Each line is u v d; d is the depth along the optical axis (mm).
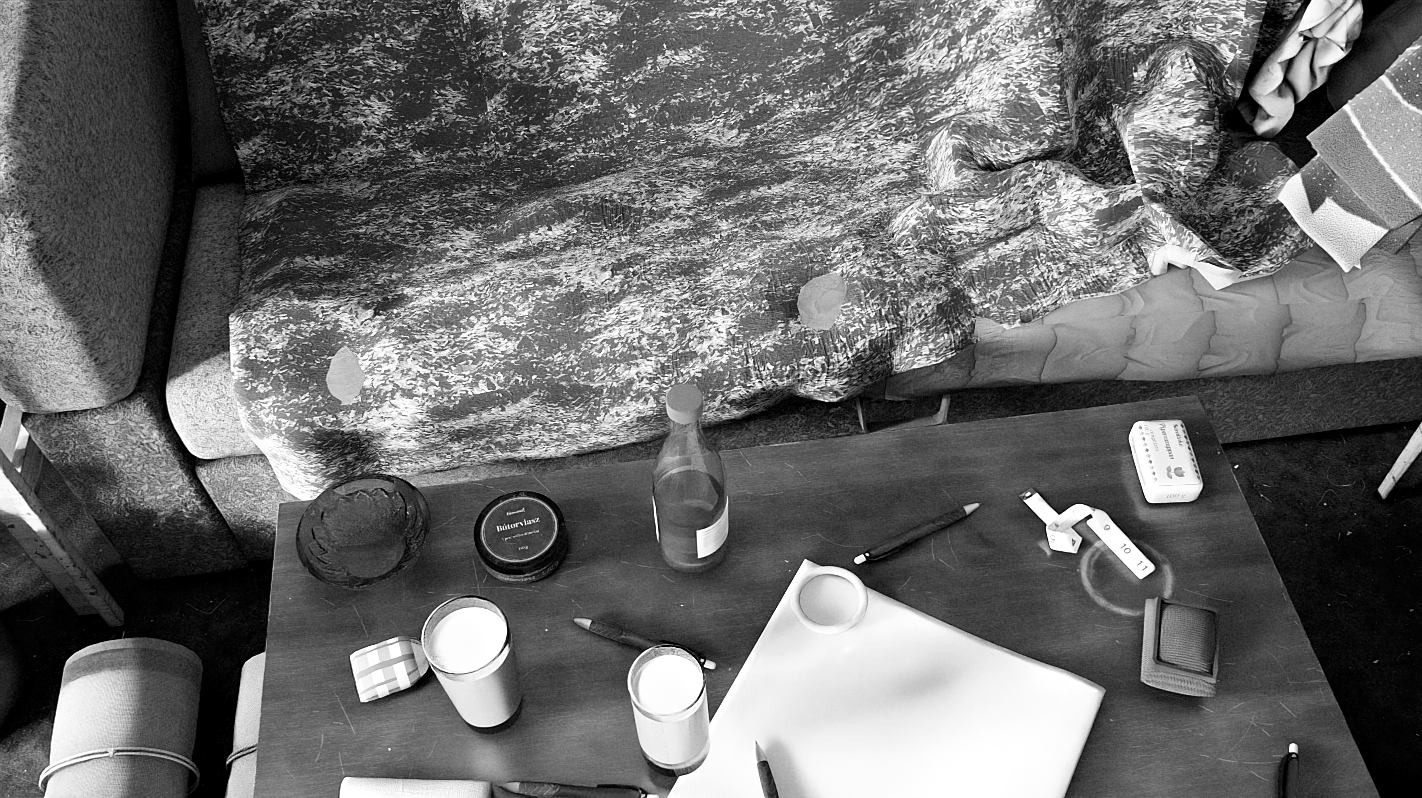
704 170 1601
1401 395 1780
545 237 1525
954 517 1245
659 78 1561
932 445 1310
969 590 1208
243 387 1405
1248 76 1610
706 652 1175
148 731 1506
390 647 1160
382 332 1441
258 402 1415
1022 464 1293
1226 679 1147
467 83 1596
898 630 1183
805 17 1561
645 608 1204
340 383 1423
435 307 1458
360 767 1115
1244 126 1636
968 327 1473
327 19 1531
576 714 1141
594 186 1578
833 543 1242
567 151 1588
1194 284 1503
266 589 1773
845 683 1152
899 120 1612
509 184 1590
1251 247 1512
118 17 1486
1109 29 1560
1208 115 1505
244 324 1432
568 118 1574
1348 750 1104
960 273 1503
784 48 1565
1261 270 1505
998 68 1546
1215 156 1504
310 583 1228
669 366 1441
